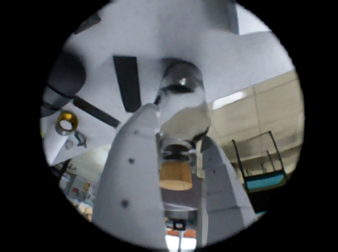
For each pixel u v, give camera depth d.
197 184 1.489
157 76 0.121
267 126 1.189
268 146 1.453
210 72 0.112
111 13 0.081
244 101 1.001
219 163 0.056
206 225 1.967
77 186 4.054
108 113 0.169
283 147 1.448
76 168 3.270
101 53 0.107
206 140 0.069
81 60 0.112
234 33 0.077
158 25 0.088
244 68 0.105
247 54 0.095
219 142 1.474
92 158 2.371
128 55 0.107
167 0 0.074
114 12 0.081
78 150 0.285
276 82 0.832
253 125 1.200
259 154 1.614
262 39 0.084
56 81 0.093
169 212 3.663
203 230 1.814
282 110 1.014
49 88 0.091
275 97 0.928
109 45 0.101
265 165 1.868
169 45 0.098
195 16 0.081
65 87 0.102
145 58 0.108
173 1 0.074
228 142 1.457
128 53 0.106
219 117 1.168
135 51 0.104
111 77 0.126
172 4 0.076
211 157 0.062
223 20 0.080
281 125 1.155
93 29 0.090
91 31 0.091
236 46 0.092
